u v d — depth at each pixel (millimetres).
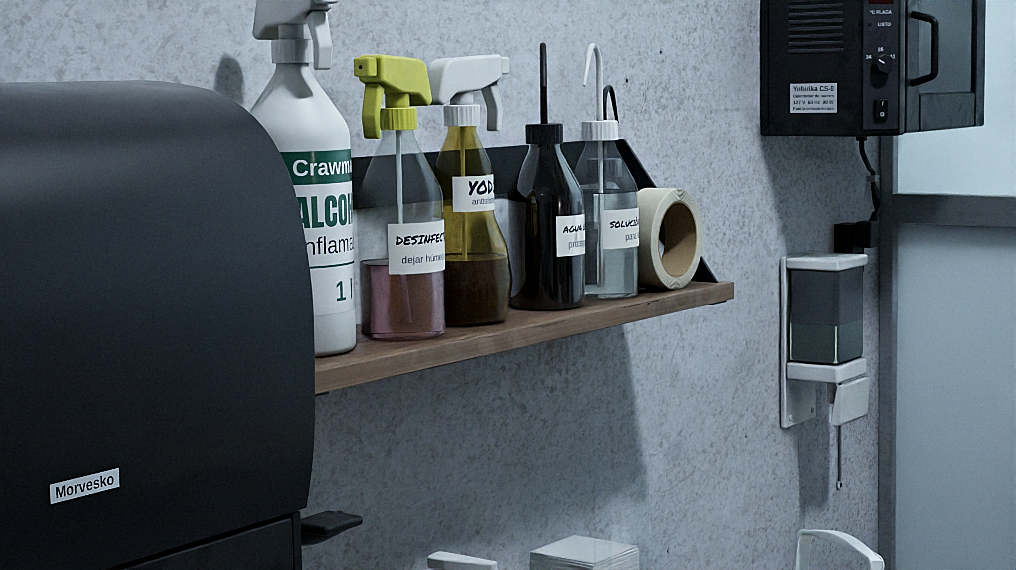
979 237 2358
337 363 1336
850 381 2376
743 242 2114
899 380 2447
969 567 2416
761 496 2186
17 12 1242
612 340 1891
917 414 2437
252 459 1120
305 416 1155
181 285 1061
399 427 1609
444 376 1658
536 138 1610
